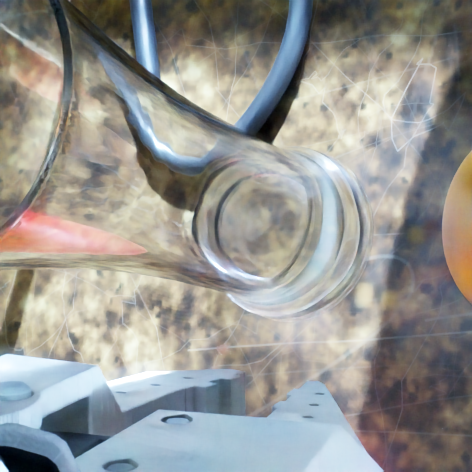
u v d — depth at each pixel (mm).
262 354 332
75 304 366
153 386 219
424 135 319
